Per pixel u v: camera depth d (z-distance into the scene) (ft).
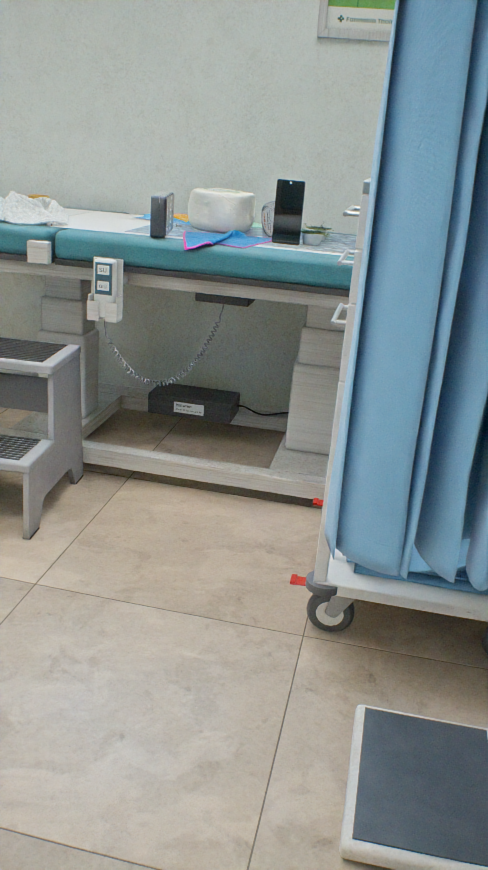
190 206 6.855
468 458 3.449
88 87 7.937
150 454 6.995
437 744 3.990
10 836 3.408
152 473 7.307
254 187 7.945
